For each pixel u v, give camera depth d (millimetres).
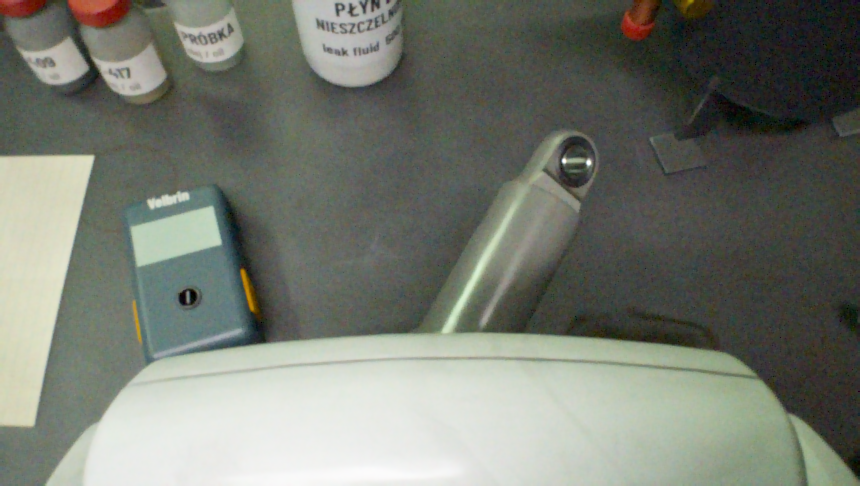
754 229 416
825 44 326
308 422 53
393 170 424
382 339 63
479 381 55
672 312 388
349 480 51
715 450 52
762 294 396
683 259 404
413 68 462
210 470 52
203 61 439
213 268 354
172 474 52
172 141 426
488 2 493
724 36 358
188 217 366
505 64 467
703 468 52
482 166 428
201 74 452
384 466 51
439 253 399
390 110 445
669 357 61
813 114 377
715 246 409
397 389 54
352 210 409
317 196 413
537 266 221
